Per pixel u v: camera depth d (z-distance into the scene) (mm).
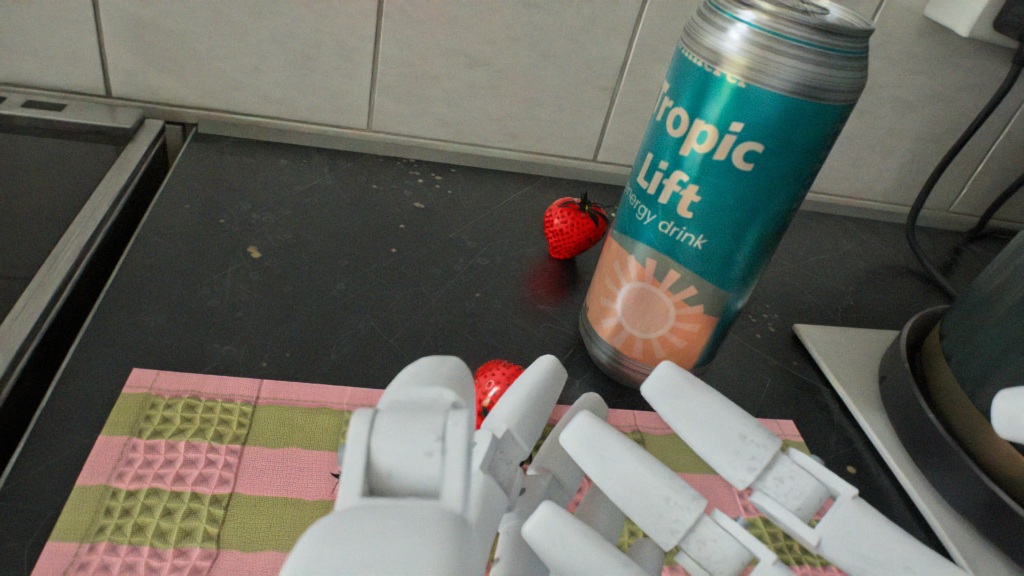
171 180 352
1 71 367
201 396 241
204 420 233
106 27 361
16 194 292
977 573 246
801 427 301
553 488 166
